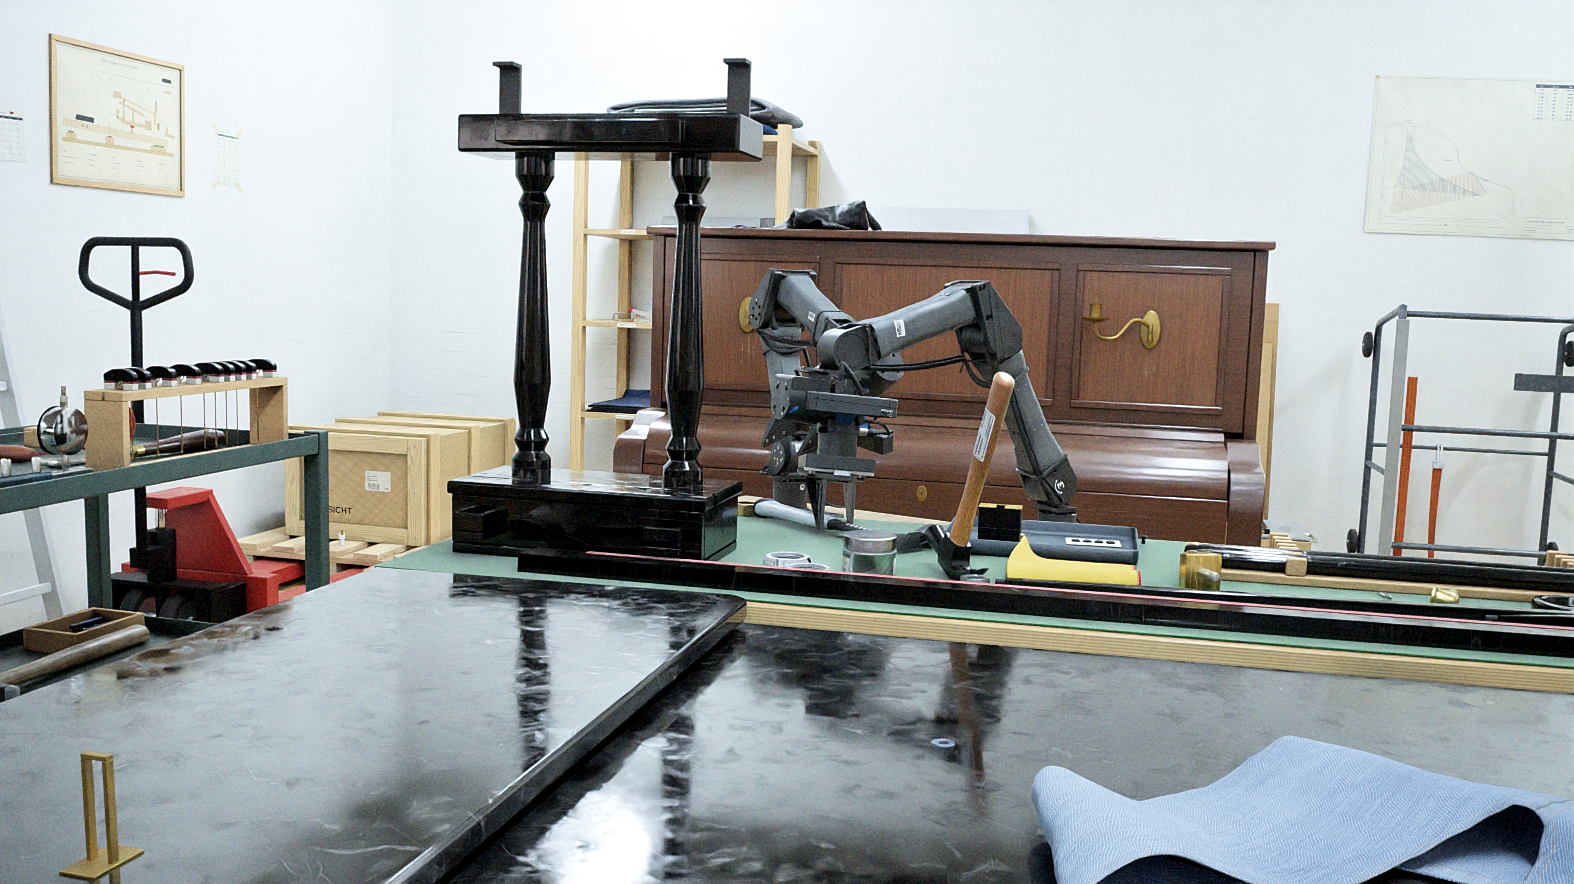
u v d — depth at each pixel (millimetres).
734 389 3387
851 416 1892
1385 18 5016
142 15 4422
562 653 1178
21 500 1455
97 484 1570
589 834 860
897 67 5469
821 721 1105
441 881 783
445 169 5985
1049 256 3177
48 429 1557
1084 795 829
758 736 1063
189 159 4710
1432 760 1044
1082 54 5293
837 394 1846
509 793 852
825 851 846
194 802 814
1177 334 3125
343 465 5028
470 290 6019
